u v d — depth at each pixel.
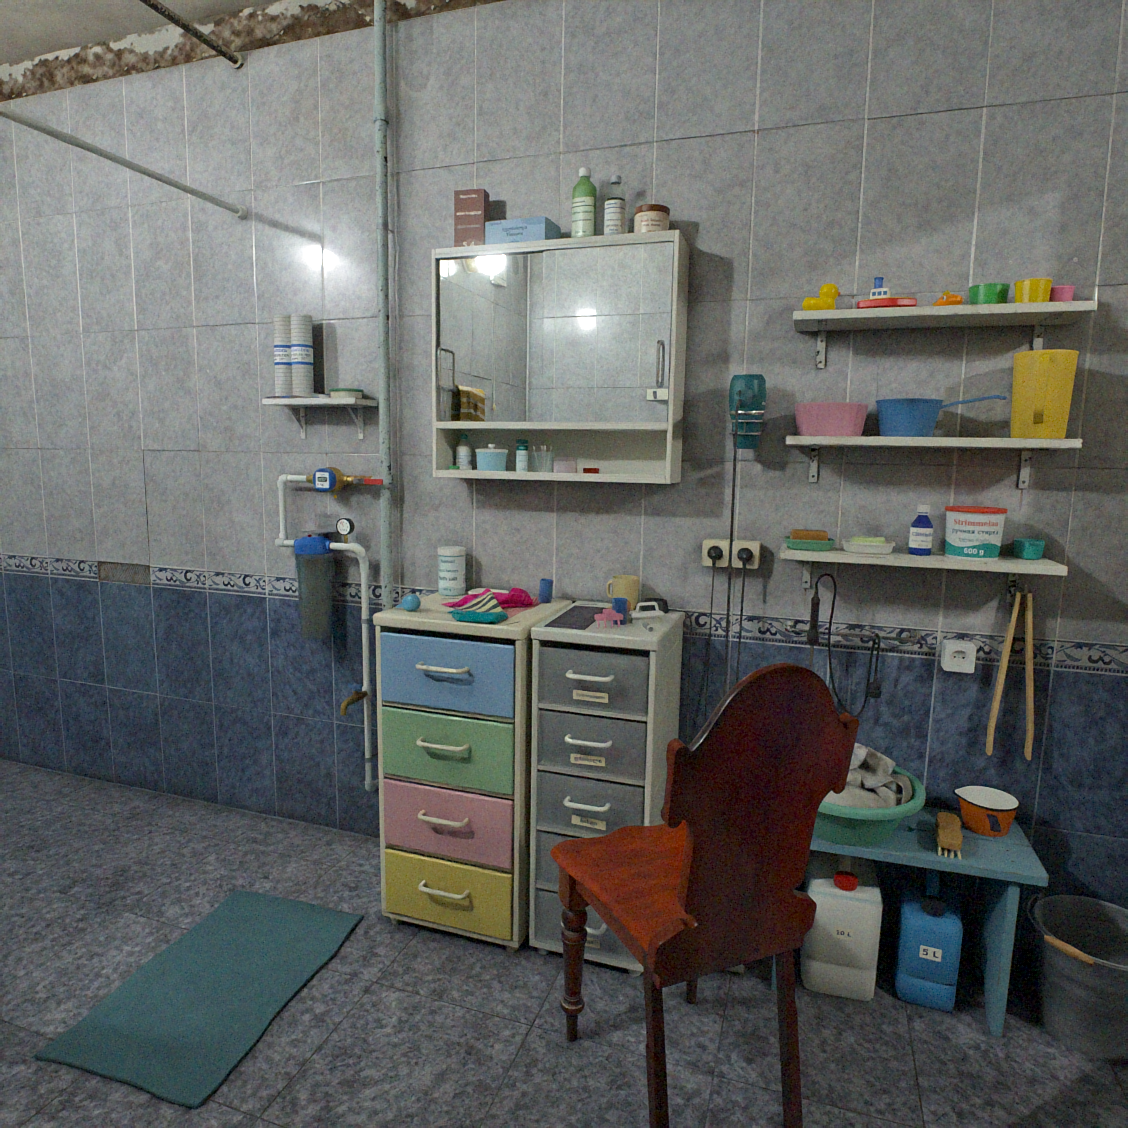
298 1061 1.545
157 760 2.736
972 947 1.860
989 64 1.643
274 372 2.349
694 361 1.934
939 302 1.645
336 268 2.231
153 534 2.598
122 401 2.564
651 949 1.237
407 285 2.164
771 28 1.773
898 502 1.823
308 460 2.352
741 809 1.207
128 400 2.555
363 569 2.266
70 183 2.514
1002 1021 1.634
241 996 1.720
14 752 2.990
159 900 2.093
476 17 1.996
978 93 1.657
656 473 1.998
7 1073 1.489
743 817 1.214
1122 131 1.582
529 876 1.924
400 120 2.104
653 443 1.990
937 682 1.849
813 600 1.802
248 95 2.249
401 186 2.129
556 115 1.963
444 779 1.876
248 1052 1.564
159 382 2.501
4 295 2.678
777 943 1.340
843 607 1.897
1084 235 1.629
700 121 1.852
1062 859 1.810
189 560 2.561
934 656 1.844
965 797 1.821
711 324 1.908
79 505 2.693
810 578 1.908
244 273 2.336
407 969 1.835
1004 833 1.730
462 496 2.197
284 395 2.246
